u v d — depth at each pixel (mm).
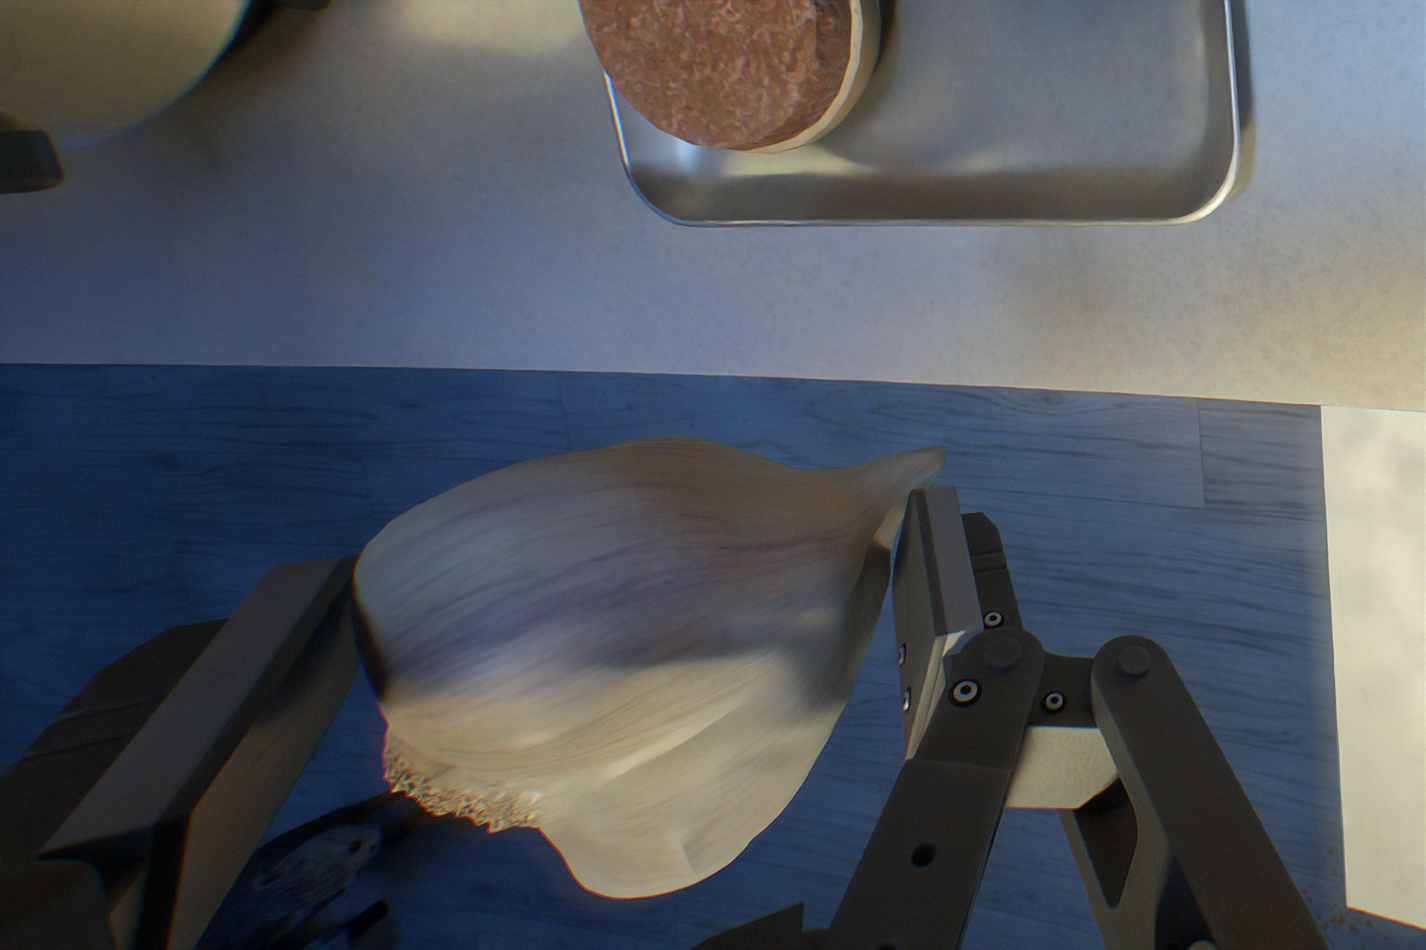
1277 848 1411
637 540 125
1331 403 285
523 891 1958
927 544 147
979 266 317
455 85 373
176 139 419
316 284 415
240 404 1944
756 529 139
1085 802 133
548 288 380
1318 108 268
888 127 313
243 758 106
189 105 413
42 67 339
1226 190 259
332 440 1897
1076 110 289
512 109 367
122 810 98
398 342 409
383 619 118
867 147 317
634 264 365
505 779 125
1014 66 294
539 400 1732
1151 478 1369
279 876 1673
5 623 2235
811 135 297
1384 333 275
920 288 327
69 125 367
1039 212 283
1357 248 272
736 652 131
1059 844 1545
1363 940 1389
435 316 400
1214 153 272
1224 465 1325
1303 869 1403
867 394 1510
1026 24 289
